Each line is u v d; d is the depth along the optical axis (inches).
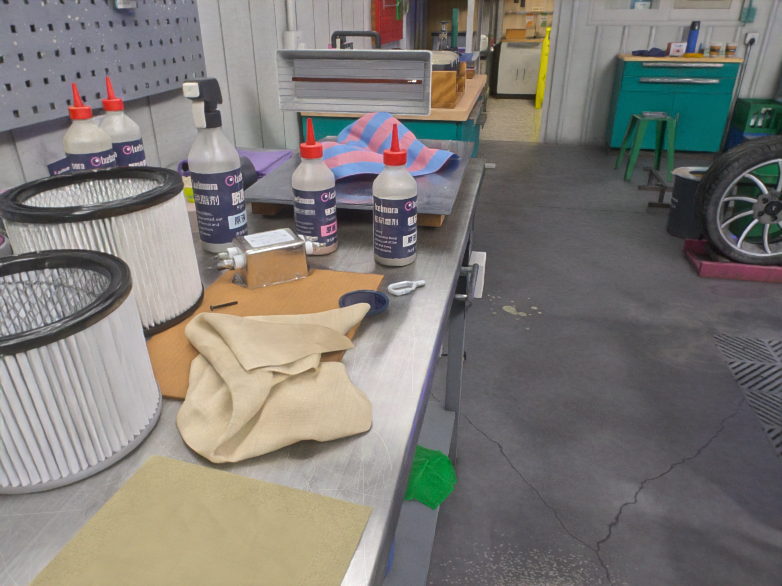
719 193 107.75
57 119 39.54
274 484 17.09
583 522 59.92
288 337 22.33
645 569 54.92
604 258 121.75
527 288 109.11
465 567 55.20
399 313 26.60
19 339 14.84
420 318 26.17
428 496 52.67
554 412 76.03
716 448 69.77
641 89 190.89
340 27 98.52
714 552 56.58
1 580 14.33
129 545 15.18
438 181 39.45
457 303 57.83
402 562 46.62
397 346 24.04
